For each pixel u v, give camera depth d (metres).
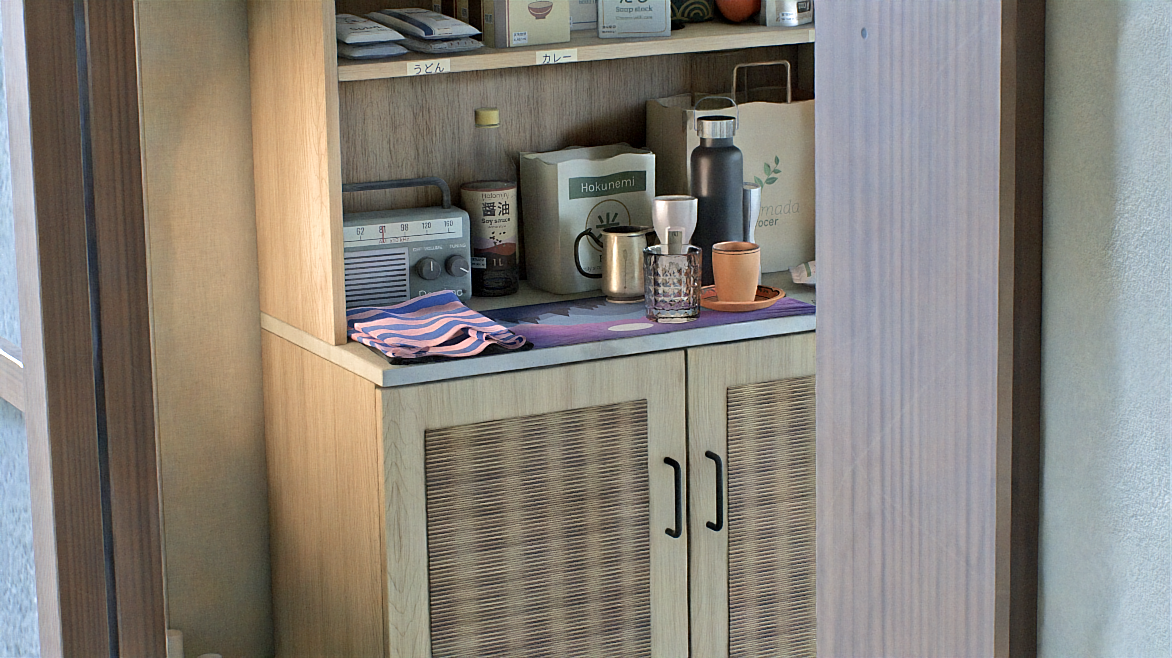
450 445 3.891
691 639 4.124
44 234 1.697
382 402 3.838
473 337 3.917
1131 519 0.800
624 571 4.049
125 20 1.696
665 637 4.103
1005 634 0.842
